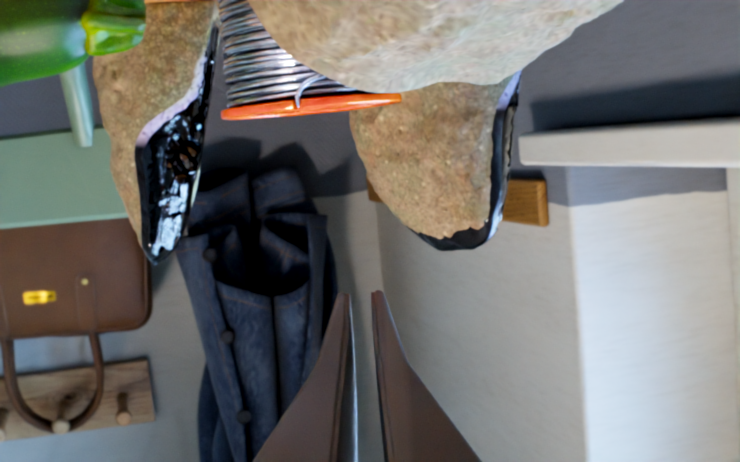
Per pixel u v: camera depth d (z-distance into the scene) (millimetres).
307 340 1229
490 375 1041
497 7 173
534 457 943
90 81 1332
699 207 838
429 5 165
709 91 594
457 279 1112
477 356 1075
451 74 213
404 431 201
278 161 1402
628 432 835
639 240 825
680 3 612
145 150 412
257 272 1318
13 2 285
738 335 847
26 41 286
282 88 300
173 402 1386
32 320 1220
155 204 417
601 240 817
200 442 1380
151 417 1362
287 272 1294
